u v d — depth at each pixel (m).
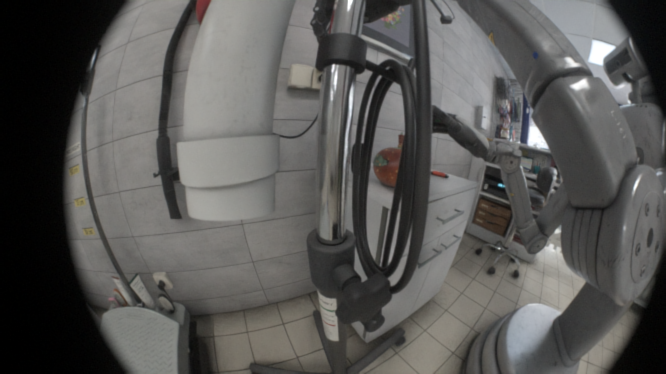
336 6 0.091
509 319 0.423
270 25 0.061
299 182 0.674
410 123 0.114
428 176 0.089
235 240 0.560
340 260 0.147
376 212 0.415
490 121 1.795
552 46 0.053
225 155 0.066
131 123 0.168
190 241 0.431
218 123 0.062
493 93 1.713
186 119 0.055
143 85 0.160
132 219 0.224
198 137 0.059
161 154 0.257
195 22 0.199
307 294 0.859
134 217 0.233
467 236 1.625
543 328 0.298
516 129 2.363
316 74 0.536
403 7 0.642
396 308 0.572
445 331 0.649
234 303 0.592
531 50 0.071
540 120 0.100
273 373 0.311
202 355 0.244
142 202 0.263
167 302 0.243
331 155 0.127
